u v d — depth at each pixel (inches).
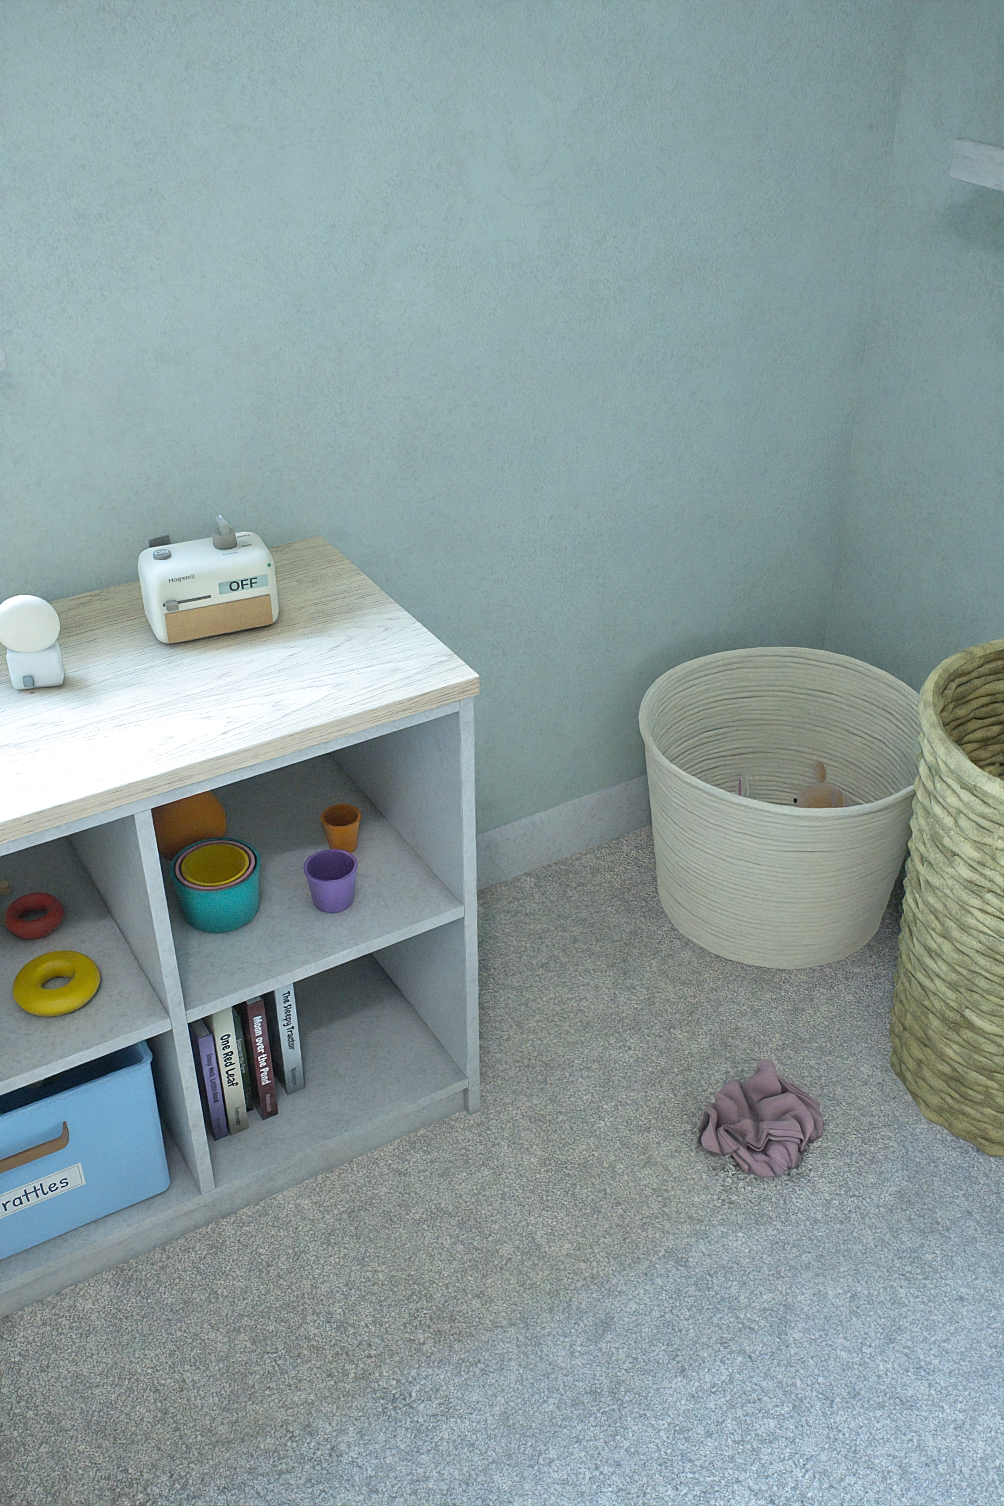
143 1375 58.08
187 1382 57.82
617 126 64.72
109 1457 55.25
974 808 57.96
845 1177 66.14
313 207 59.31
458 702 56.24
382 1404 57.01
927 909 63.95
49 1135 57.27
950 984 64.02
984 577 76.41
